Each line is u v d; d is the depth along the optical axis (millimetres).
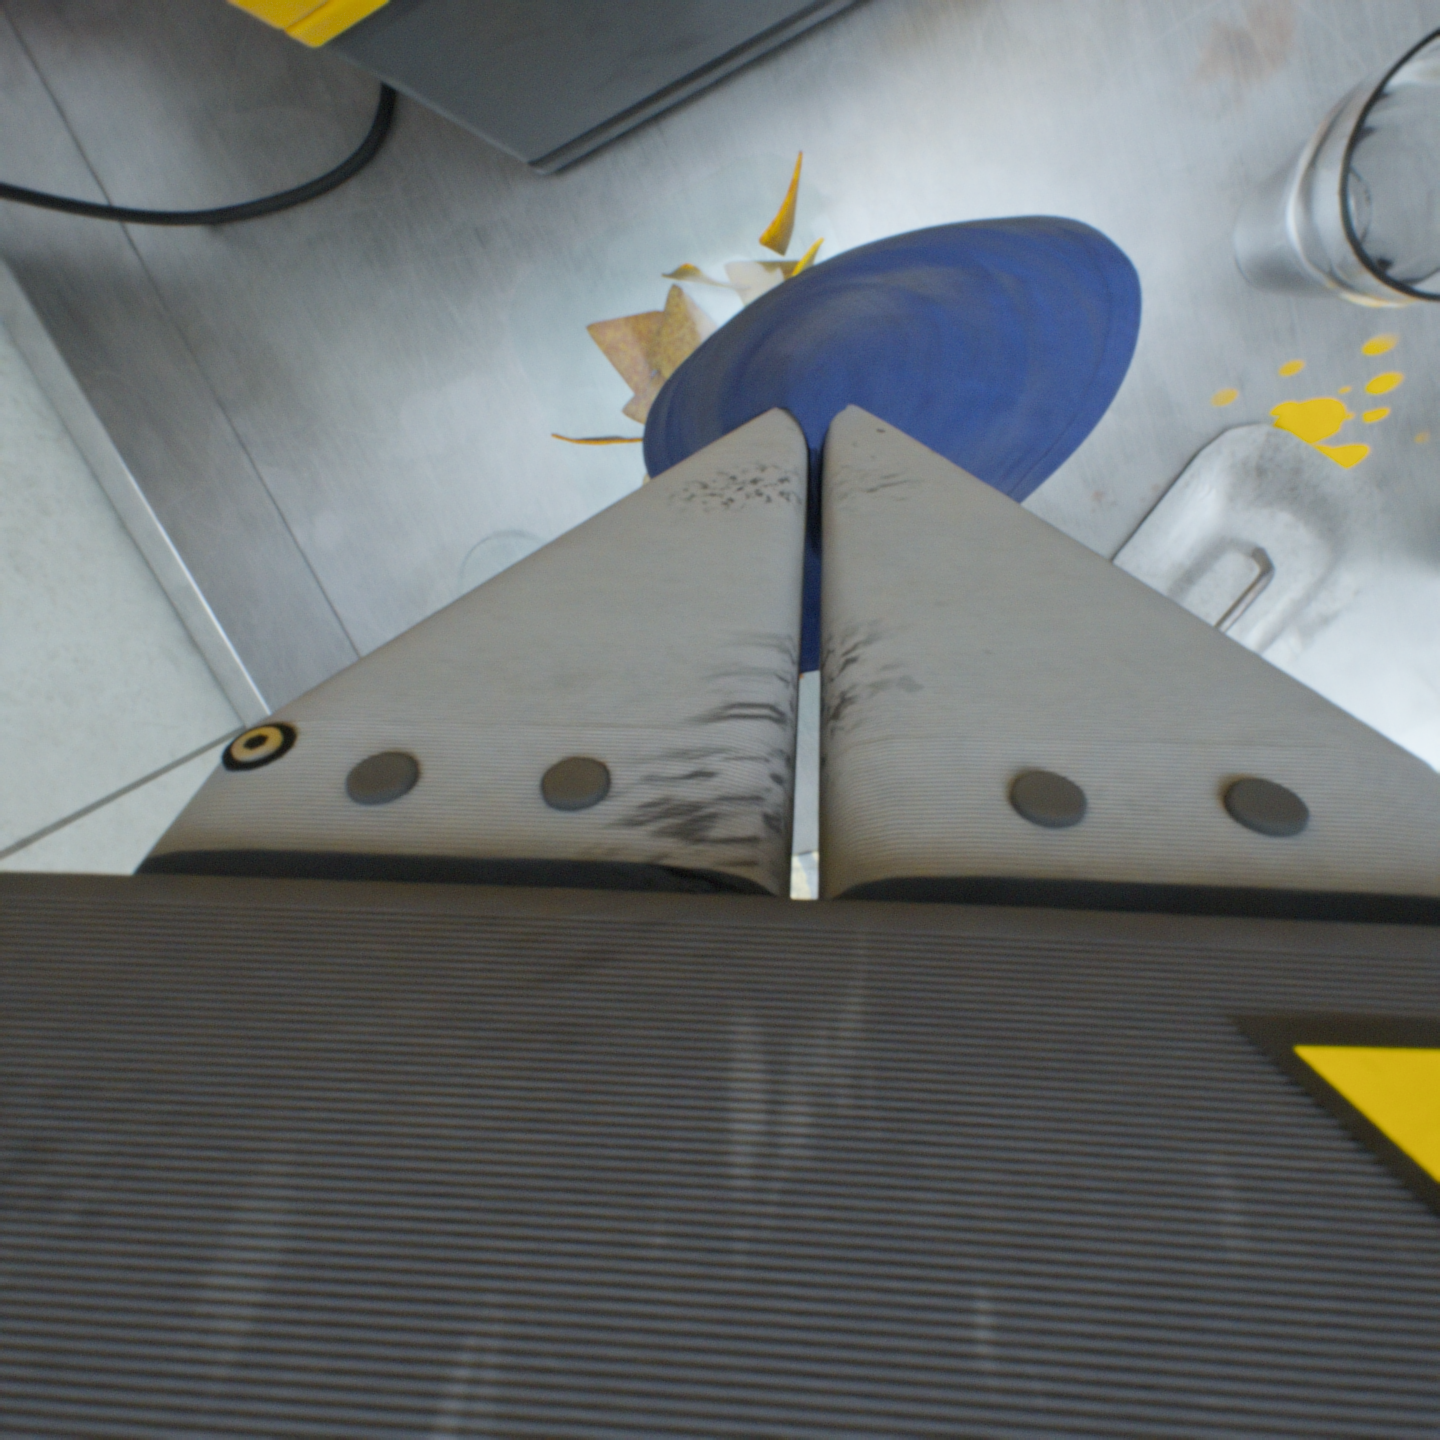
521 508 529
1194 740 59
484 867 53
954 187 440
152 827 436
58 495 447
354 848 53
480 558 543
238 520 521
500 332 498
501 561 542
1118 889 51
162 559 476
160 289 522
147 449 478
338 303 507
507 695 65
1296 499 451
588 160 463
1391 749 59
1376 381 438
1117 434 464
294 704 66
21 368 451
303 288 508
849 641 72
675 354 476
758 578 80
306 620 546
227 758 60
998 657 68
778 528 89
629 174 462
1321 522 453
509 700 64
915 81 429
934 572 80
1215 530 461
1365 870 50
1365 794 55
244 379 531
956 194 441
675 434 203
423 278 495
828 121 440
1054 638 70
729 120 446
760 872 53
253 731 62
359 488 541
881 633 72
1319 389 443
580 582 79
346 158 482
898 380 128
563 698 65
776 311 145
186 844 54
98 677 436
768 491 96
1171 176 425
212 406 532
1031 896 51
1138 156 424
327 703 65
